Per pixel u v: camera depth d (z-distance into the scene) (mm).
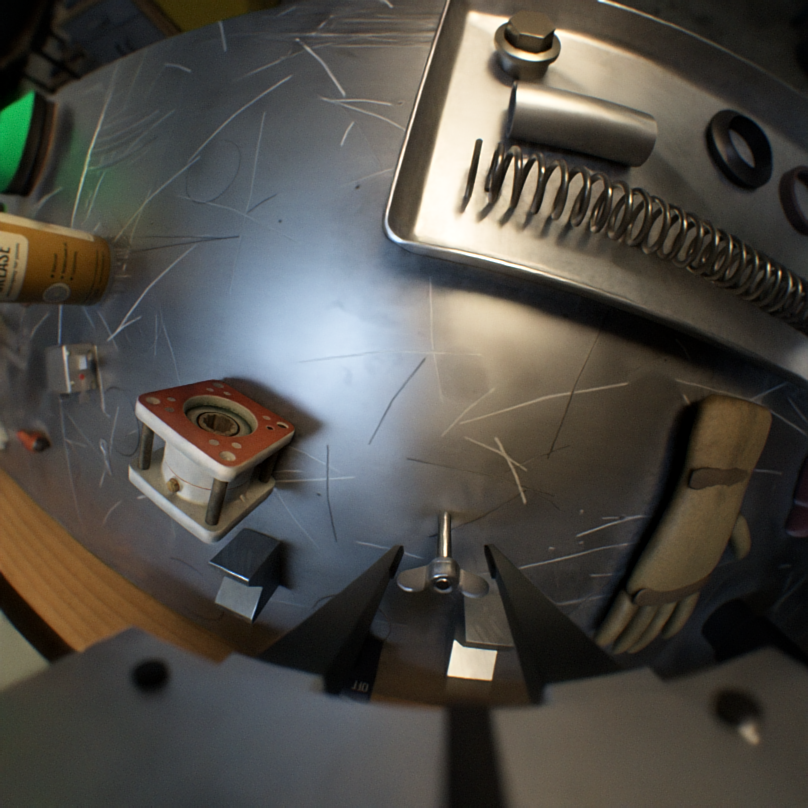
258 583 170
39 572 193
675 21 662
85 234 166
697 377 146
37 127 172
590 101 105
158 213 182
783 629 150
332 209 165
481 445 171
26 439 222
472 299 162
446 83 139
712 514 125
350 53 147
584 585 174
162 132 173
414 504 182
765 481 143
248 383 187
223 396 171
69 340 215
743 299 121
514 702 200
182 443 119
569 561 173
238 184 170
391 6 137
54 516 270
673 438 154
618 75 122
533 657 51
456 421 172
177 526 218
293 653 55
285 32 149
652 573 138
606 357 155
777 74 595
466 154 147
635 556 166
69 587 200
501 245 152
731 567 155
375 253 165
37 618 164
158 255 186
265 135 163
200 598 230
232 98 162
